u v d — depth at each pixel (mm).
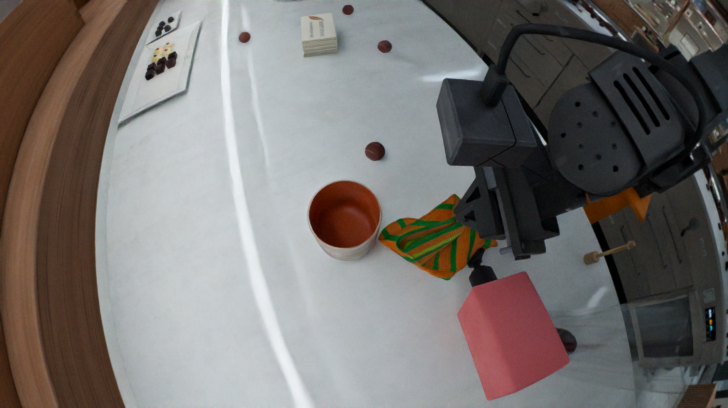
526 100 1552
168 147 399
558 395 262
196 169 383
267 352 290
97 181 87
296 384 277
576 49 991
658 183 107
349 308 318
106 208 346
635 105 70
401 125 423
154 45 521
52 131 56
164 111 432
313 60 480
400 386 281
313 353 294
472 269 340
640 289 936
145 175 376
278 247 343
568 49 1043
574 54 1022
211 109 431
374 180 384
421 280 333
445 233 264
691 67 58
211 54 497
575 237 360
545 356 193
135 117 429
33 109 64
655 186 114
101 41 86
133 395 231
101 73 91
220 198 366
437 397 274
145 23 143
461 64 494
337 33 519
